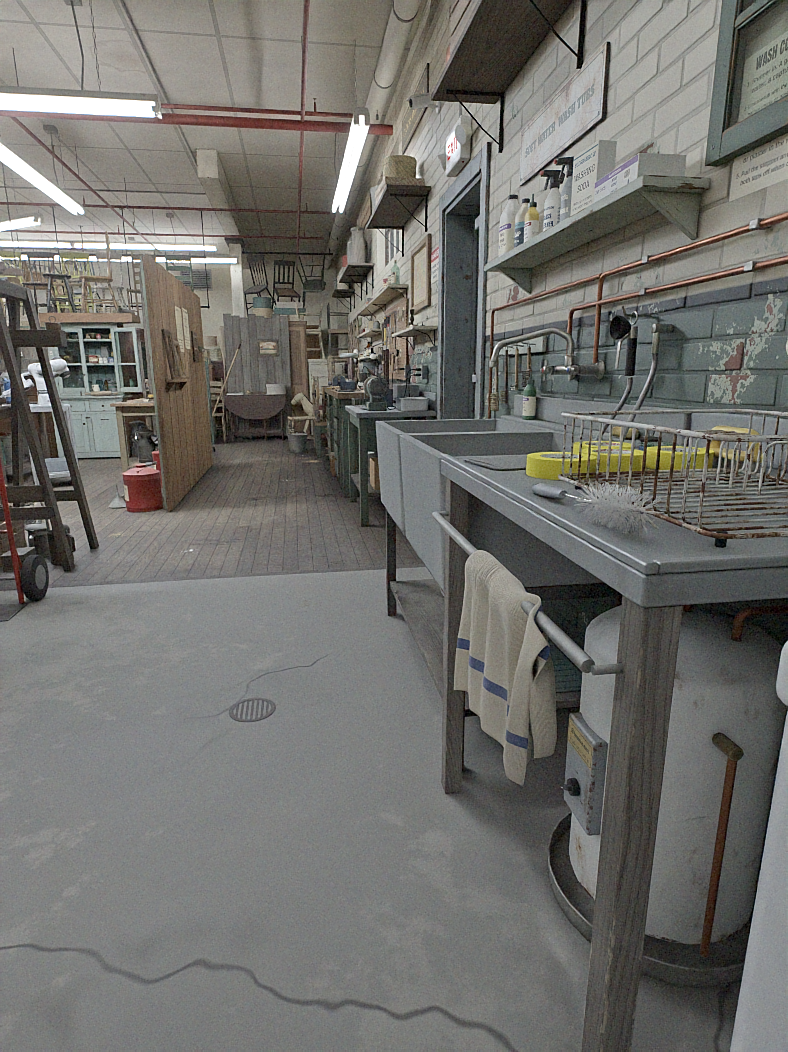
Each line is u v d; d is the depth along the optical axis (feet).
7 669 7.423
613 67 5.887
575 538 2.440
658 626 2.042
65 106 12.867
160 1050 3.221
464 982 3.567
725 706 3.228
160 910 4.063
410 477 6.046
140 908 4.080
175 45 14.686
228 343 32.246
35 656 7.761
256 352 32.566
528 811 4.951
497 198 9.256
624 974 2.404
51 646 8.044
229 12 13.366
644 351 5.585
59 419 11.876
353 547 12.512
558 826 4.608
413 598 8.141
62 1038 3.283
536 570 5.070
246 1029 3.320
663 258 5.106
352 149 15.942
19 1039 3.280
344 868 4.396
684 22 4.846
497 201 9.262
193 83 16.607
